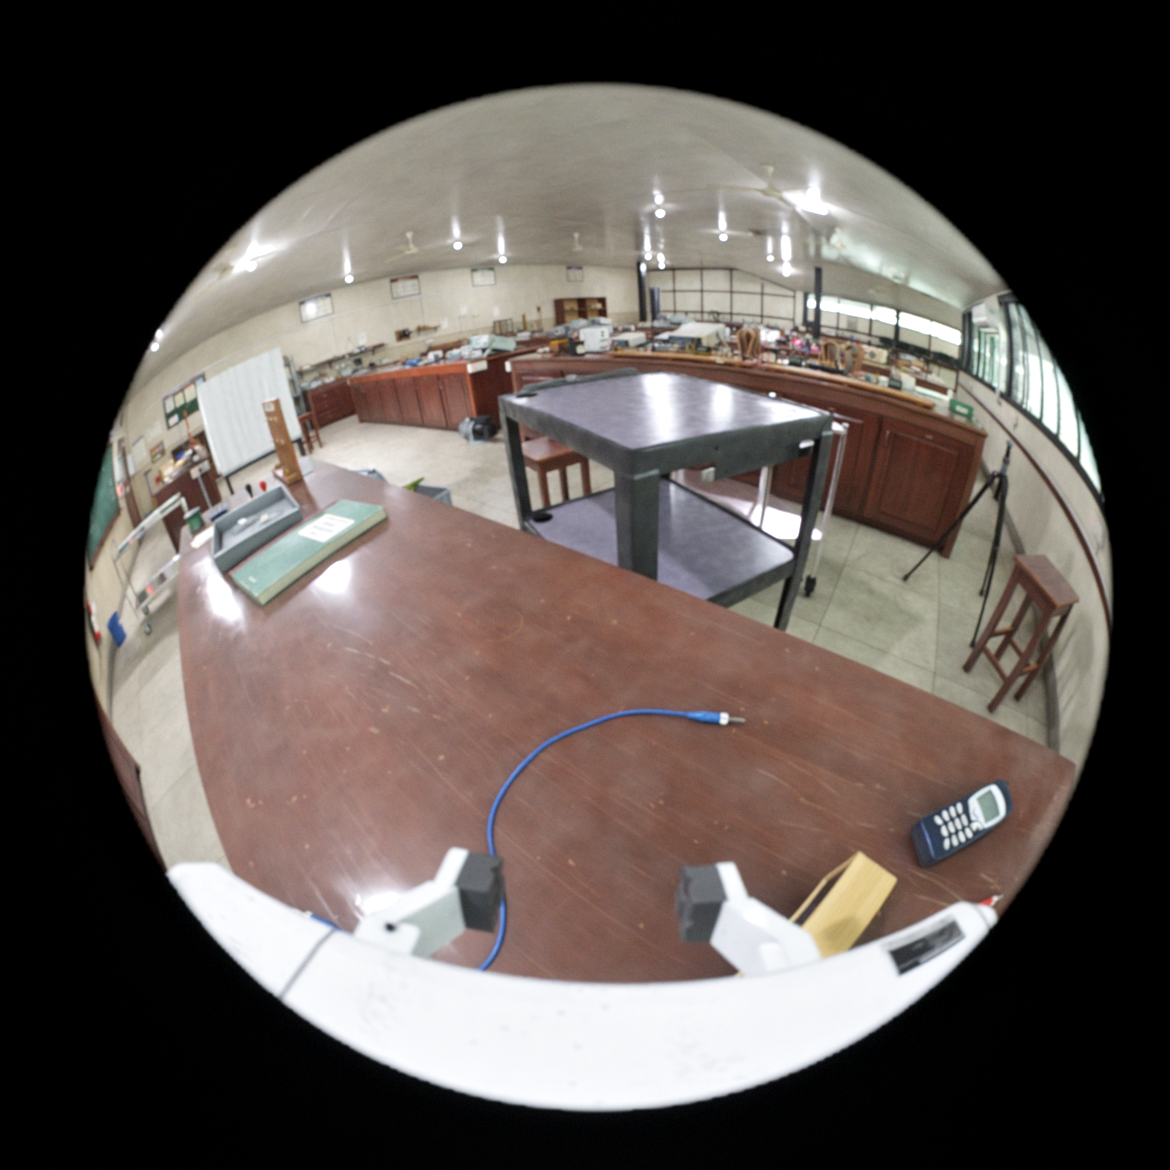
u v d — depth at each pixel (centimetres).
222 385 233.5
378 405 567.8
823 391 215.6
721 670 44.5
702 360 258.0
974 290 261.6
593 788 34.7
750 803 32.1
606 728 39.8
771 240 603.4
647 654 47.2
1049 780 23.2
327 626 54.7
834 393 211.7
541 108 121.8
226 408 247.5
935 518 205.3
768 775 34.0
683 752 37.0
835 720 37.6
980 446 163.6
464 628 52.7
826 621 178.9
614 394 98.6
